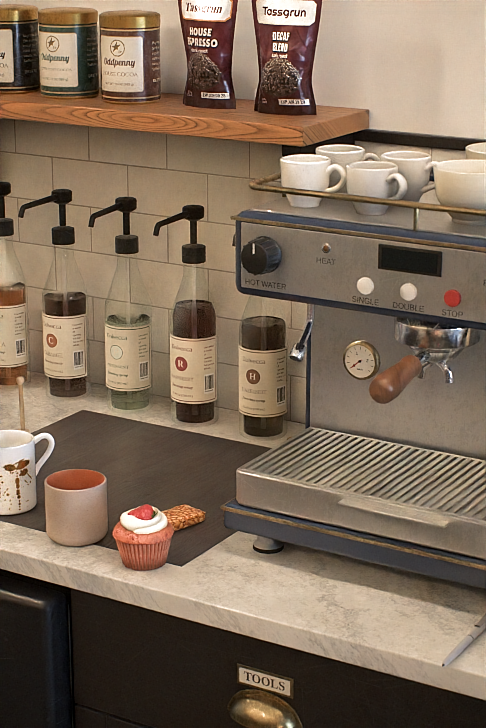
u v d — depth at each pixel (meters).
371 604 1.931
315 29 2.280
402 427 2.127
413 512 1.912
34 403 2.658
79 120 2.400
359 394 2.149
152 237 2.622
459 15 2.265
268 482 2.010
